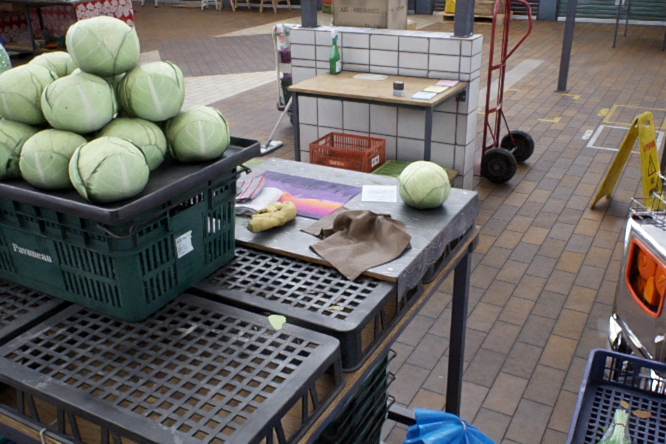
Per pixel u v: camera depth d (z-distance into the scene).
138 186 1.250
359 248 1.576
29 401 1.194
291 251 1.599
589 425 1.893
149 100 1.371
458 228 1.798
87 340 1.301
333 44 4.212
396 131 4.351
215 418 1.088
